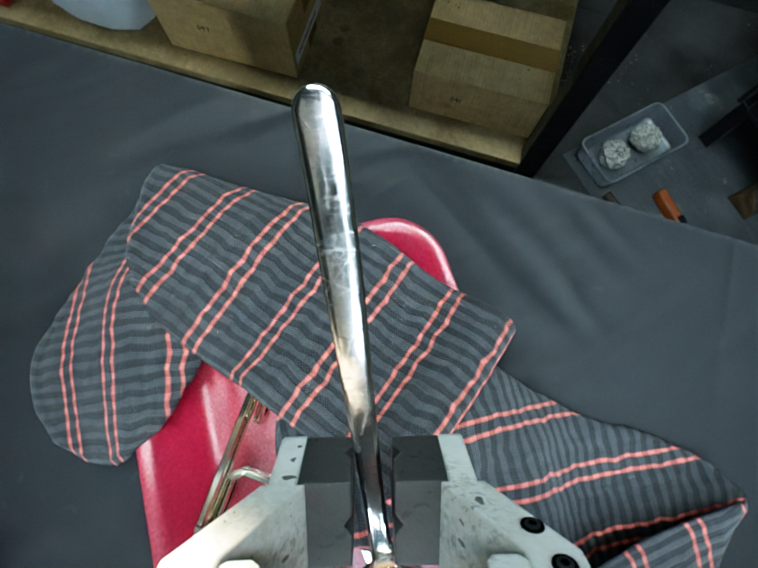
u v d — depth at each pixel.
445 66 0.815
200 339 0.200
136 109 0.257
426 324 0.201
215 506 0.188
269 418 0.215
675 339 0.236
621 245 0.248
